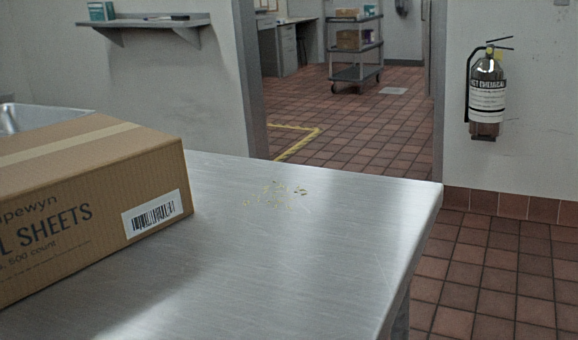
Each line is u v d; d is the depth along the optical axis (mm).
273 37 5892
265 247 621
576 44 1995
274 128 3894
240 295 523
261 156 2873
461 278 1879
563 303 1716
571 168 2175
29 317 486
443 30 2175
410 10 6386
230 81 2704
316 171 872
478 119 2064
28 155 607
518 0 2020
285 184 817
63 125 741
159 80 2898
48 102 3359
